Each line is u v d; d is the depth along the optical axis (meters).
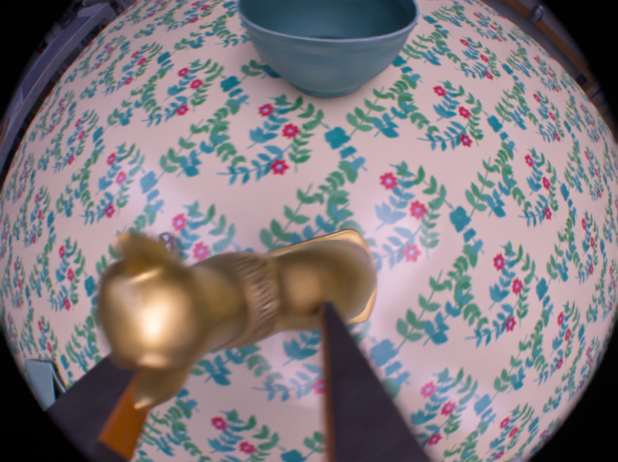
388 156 0.236
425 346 0.200
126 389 0.050
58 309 0.213
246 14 0.173
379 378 0.060
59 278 0.222
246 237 0.225
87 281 0.220
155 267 0.051
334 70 0.172
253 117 0.249
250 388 0.197
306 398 0.194
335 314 0.090
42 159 0.263
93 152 0.254
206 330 0.054
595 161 0.231
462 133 0.240
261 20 0.204
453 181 0.229
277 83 0.258
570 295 0.196
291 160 0.238
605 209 0.214
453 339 0.199
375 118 0.245
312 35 0.251
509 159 0.233
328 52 0.151
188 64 0.273
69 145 0.261
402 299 0.209
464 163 0.233
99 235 0.231
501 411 0.176
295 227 0.225
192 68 0.270
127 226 0.231
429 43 0.270
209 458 0.179
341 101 0.250
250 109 0.252
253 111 0.251
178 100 0.260
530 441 0.153
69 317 0.212
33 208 0.245
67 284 0.220
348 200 0.228
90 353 0.203
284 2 0.208
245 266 0.083
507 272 0.209
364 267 0.128
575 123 0.245
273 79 0.259
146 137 0.252
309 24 0.240
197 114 0.254
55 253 0.229
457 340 0.199
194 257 0.223
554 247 0.210
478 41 0.275
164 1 0.326
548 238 0.212
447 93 0.251
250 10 0.181
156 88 0.267
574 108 0.252
